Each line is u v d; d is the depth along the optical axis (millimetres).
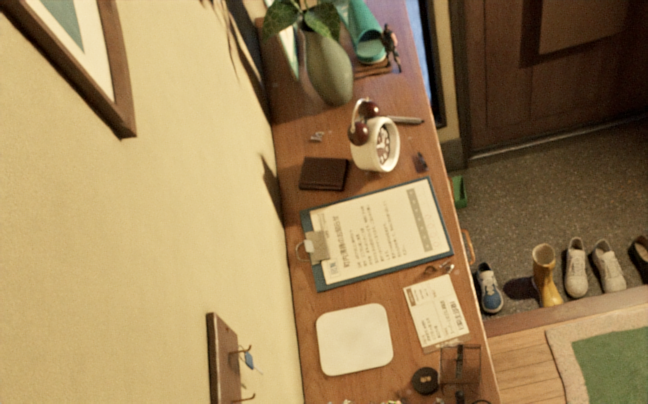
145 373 589
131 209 643
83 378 495
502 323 2157
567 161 2625
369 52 1441
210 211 874
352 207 1301
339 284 1232
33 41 584
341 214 1296
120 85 675
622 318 2103
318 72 1322
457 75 2211
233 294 888
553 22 2110
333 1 1251
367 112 1227
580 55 2336
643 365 2036
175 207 755
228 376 763
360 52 1444
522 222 2529
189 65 954
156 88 801
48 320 474
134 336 585
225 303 847
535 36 2214
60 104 582
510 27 2168
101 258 564
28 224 486
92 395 501
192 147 867
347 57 1344
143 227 658
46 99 565
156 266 665
